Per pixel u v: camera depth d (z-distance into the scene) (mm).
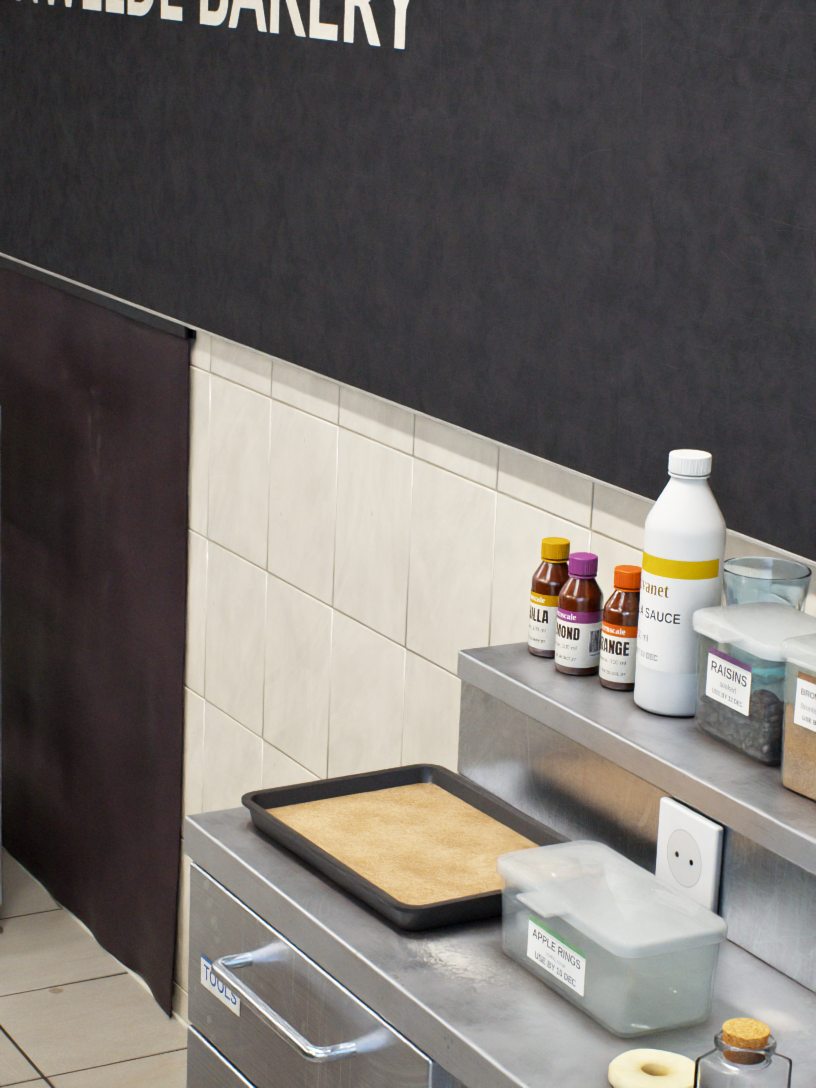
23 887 4413
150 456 3787
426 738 3106
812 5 2276
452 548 3004
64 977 4045
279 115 3266
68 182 3954
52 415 4146
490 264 2824
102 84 3793
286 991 2132
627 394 2601
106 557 3979
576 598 2308
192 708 3755
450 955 1998
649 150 2526
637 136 2543
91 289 3902
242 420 3504
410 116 2957
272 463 3430
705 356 2472
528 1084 1779
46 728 4308
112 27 3739
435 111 2903
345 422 3224
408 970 1966
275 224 3305
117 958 4102
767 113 2349
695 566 2177
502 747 2350
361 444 3191
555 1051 1833
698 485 2180
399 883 2109
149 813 3919
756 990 1954
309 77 3180
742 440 2430
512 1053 1827
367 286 3091
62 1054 3771
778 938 1988
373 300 3080
